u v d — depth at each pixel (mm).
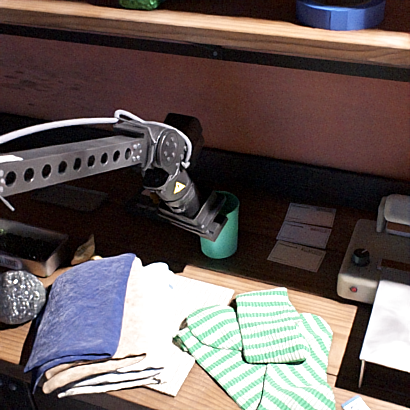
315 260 1073
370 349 826
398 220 904
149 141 836
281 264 1071
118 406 871
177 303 995
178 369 885
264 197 1239
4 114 1420
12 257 1063
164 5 861
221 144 1249
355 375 872
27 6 882
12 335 959
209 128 1238
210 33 787
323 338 915
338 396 844
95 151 721
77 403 979
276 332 914
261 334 919
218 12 828
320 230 1142
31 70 1330
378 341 837
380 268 959
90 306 912
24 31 1279
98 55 1242
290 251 1096
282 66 1104
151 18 818
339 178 1170
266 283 1036
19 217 1215
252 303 970
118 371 854
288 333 907
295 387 840
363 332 937
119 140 787
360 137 1124
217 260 1086
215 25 787
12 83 1371
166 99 1239
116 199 1253
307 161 1194
